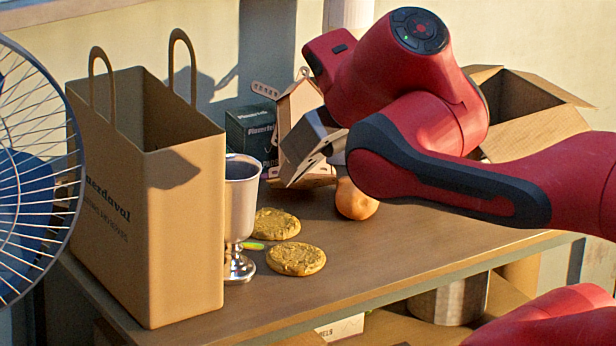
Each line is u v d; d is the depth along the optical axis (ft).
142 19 7.824
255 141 8.070
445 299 8.928
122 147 6.681
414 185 5.485
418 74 5.653
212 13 8.049
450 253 7.617
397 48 5.585
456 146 5.669
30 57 5.953
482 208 5.357
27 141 7.749
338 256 7.553
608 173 5.132
